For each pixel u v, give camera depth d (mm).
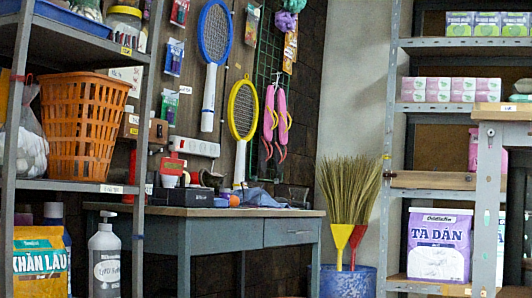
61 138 1187
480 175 948
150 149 1775
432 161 3016
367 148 3077
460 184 2596
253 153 2478
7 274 928
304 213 2121
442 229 2665
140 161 1321
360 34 3098
